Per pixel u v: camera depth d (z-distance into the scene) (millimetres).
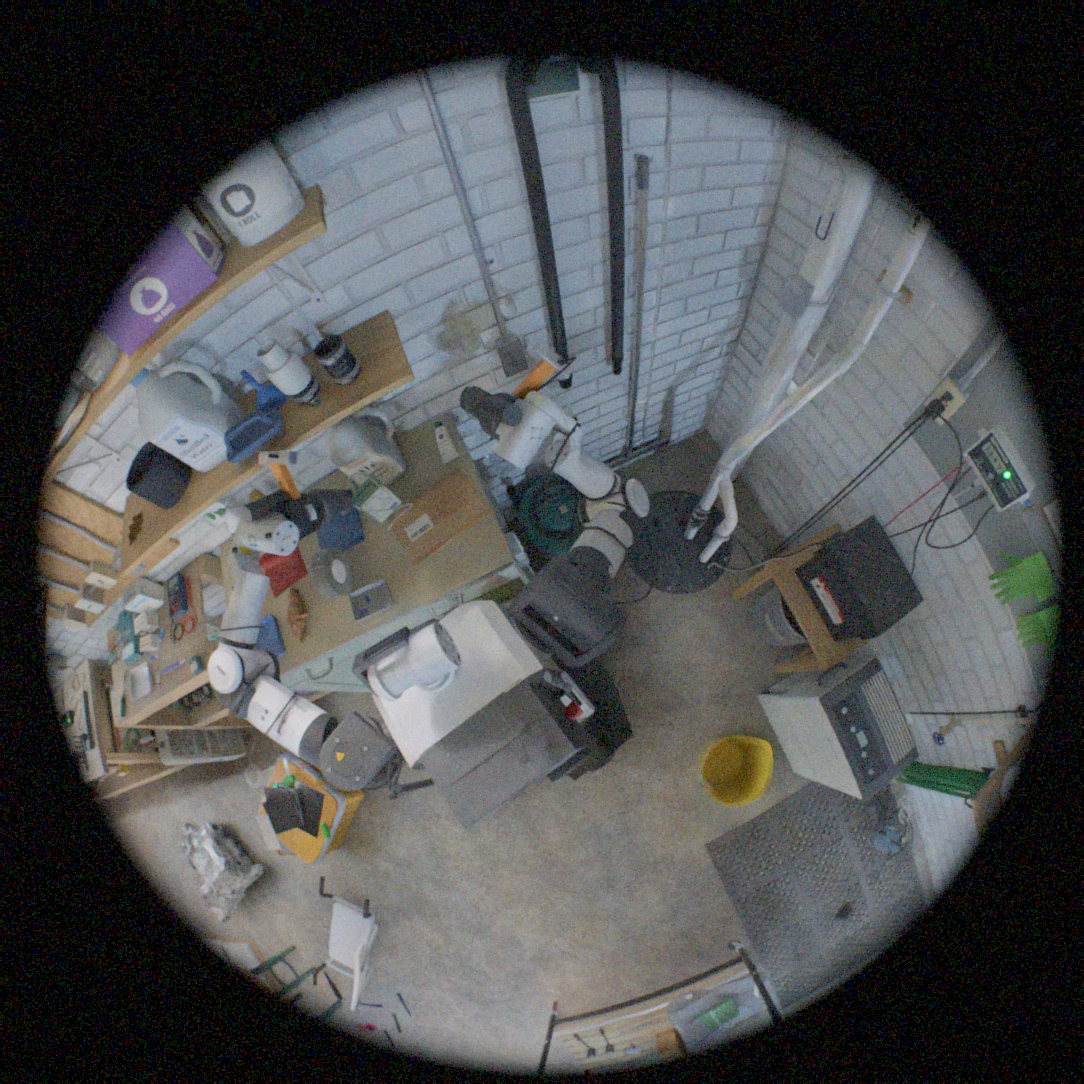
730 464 1225
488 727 539
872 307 724
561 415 634
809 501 1489
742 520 1875
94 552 821
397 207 596
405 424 1158
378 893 1553
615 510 765
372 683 479
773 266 1023
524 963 1383
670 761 1607
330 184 491
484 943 1434
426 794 1687
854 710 1019
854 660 1183
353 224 588
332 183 491
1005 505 589
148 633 1077
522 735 528
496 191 644
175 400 564
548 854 1548
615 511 762
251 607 629
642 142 614
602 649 590
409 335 898
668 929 1367
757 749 1422
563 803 1610
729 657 1701
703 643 1735
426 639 485
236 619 607
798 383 1237
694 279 1064
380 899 1542
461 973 1385
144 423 540
